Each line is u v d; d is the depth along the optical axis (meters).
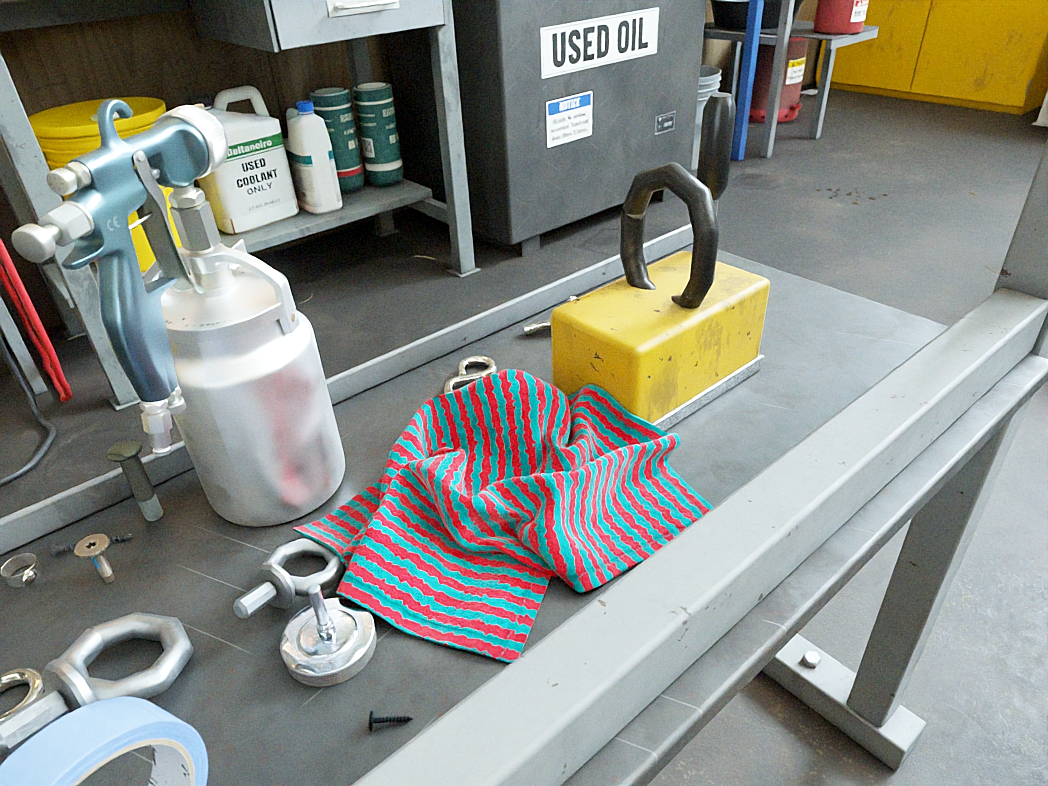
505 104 2.046
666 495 0.488
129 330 0.351
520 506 0.449
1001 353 0.547
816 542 0.435
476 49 2.034
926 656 1.077
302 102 2.002
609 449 0.525
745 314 0.561
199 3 1.836
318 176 2.084
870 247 2.295
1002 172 2.818
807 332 0.662
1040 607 1.139
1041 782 0.920
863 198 2.655
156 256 0.387
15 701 0.383
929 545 0.770
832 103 3.833
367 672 0.388
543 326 0.676
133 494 0.515
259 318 0.413
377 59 2.433
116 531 0.487
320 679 0.378
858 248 2.293
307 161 2.049
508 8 1.925
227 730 0.364
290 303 0.428
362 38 2.234
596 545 0.449
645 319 0.522
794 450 0.447
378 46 2.417
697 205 0.489
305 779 0.341
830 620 1.137
